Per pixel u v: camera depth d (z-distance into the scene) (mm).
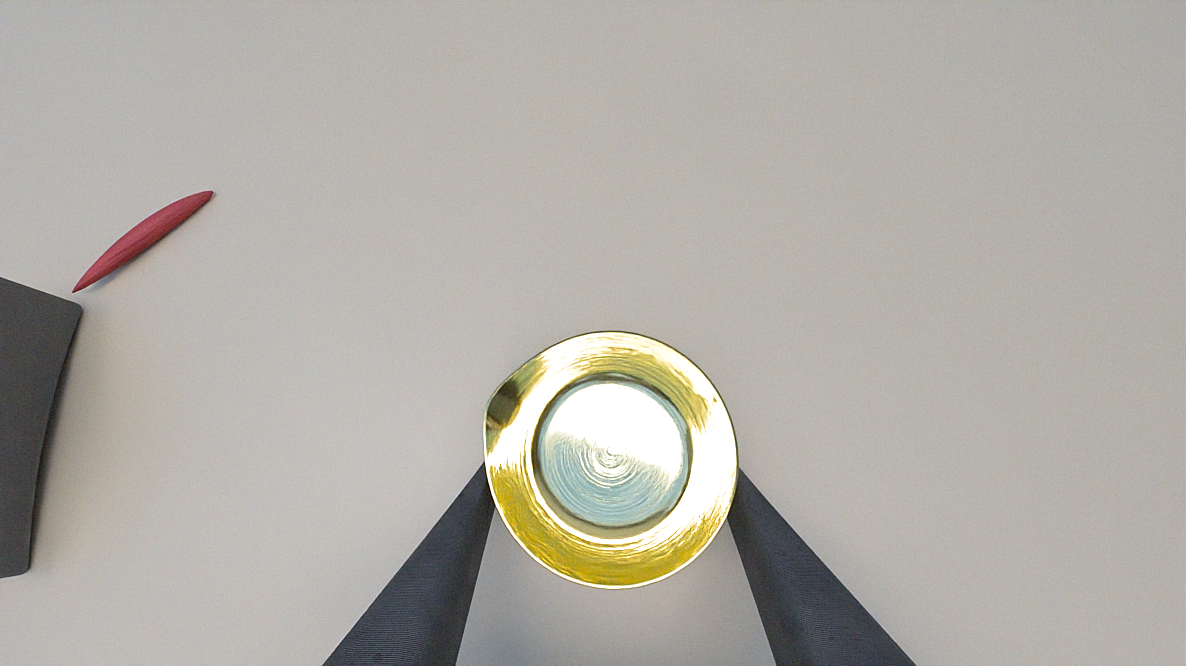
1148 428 167
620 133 207
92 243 193
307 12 230
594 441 161
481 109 211
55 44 225
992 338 177
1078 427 167
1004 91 212
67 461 167
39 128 210
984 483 162
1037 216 193
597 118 209
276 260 190
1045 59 217
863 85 213
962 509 160
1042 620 150
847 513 159
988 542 156
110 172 203
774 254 189
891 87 213
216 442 169
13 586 155
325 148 206
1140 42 219
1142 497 160
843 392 172
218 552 158
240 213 196
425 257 190
